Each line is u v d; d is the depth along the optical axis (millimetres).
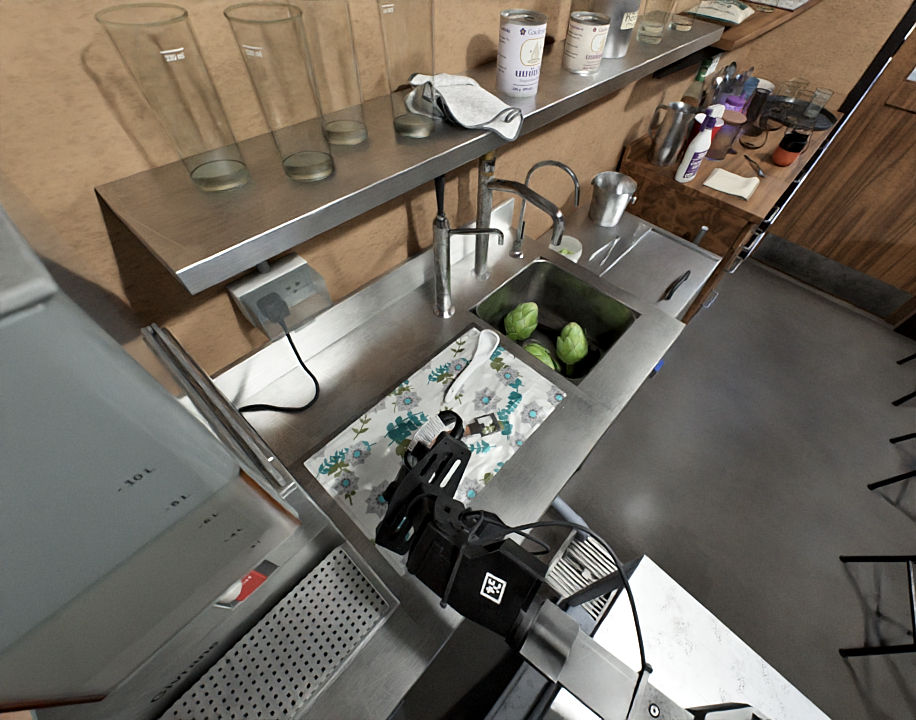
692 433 1803
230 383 699
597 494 1603
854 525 1589
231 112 492
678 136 1383
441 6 625
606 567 1442
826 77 1913
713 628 667
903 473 1587
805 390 1993
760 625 1358
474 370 820
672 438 1781
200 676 474
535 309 1044
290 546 465
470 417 752
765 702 611
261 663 469
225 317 639
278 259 652
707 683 621
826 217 2259
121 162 440
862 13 1732
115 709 379
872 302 2331
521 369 829
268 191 447
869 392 2010
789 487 1671
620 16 764
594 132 1249
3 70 348
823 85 1935
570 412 776
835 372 2078
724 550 1501
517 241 1031
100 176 433
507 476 689
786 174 1495
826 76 1912
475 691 1207
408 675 517
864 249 2227
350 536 615
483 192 817
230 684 456
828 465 1745
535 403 780
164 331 503
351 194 455
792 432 1838
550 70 754
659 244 1354
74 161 412
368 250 795
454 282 986
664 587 700
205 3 421
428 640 541
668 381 1976
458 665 1242
